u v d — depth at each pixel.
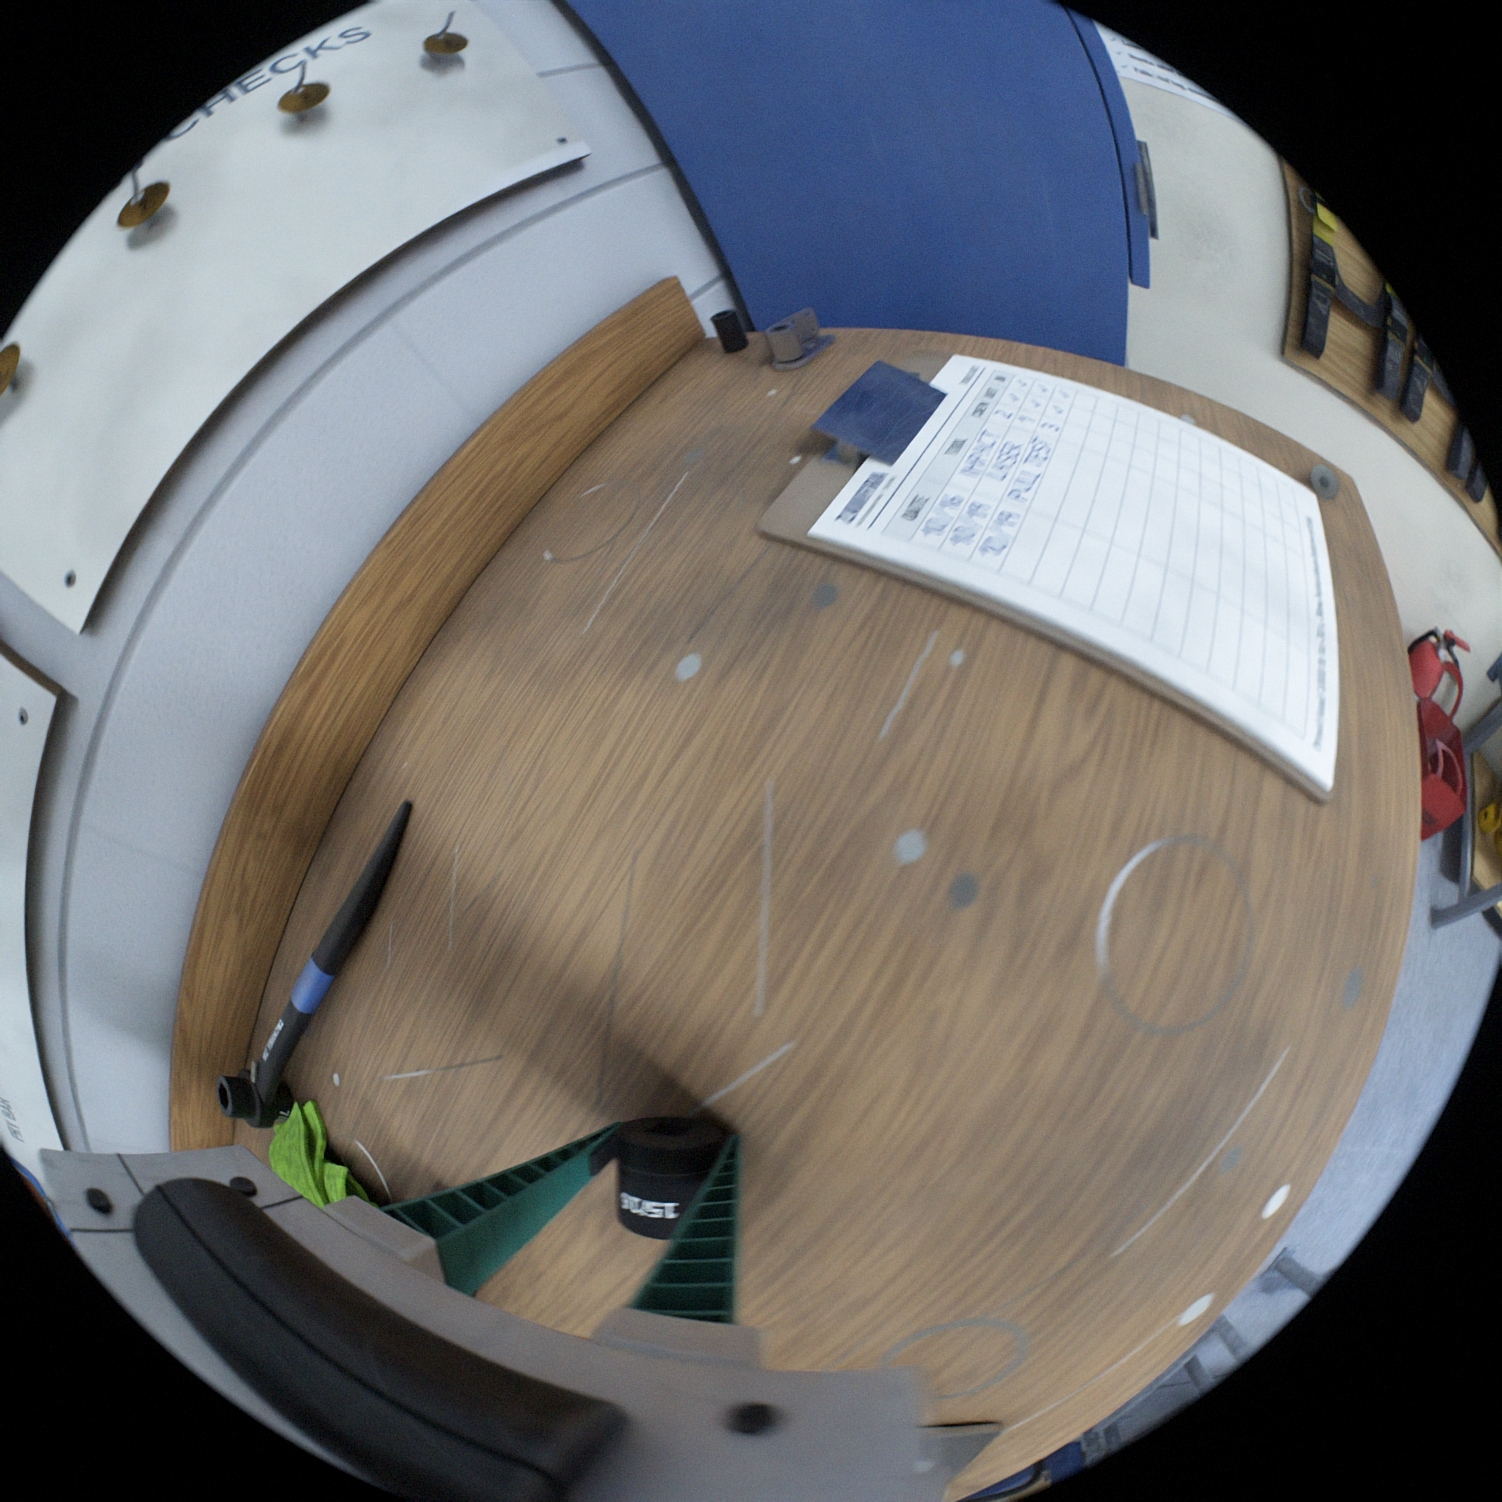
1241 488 0.149
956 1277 0.092
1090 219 0.152
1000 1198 0.103
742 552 0.256
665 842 0.205
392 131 0.095
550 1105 0.173
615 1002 0.184
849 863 0.175
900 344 0.300
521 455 0.335
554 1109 0.172
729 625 0.239
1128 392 0.207
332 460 0.238
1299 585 0.121
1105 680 0.161
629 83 0.173
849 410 0.247
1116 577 0.168
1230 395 0.451
